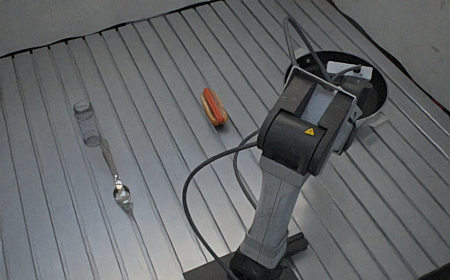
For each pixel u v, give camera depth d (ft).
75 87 4.199
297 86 2.074
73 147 3.743
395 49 4.405
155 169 3.597
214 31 4.728
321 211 3.346
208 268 2.940
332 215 3.324
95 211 3.354
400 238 3.204
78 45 4.590
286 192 2.086
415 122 3.905
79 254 3.136
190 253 3.137
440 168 3.592
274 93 4.138
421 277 3.037
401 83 4.216
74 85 4.216
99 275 3.039
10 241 3.201
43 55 4.492
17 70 4.411
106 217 3.366
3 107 4.094
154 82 4.238
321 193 3.447
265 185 2.146
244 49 4.555
